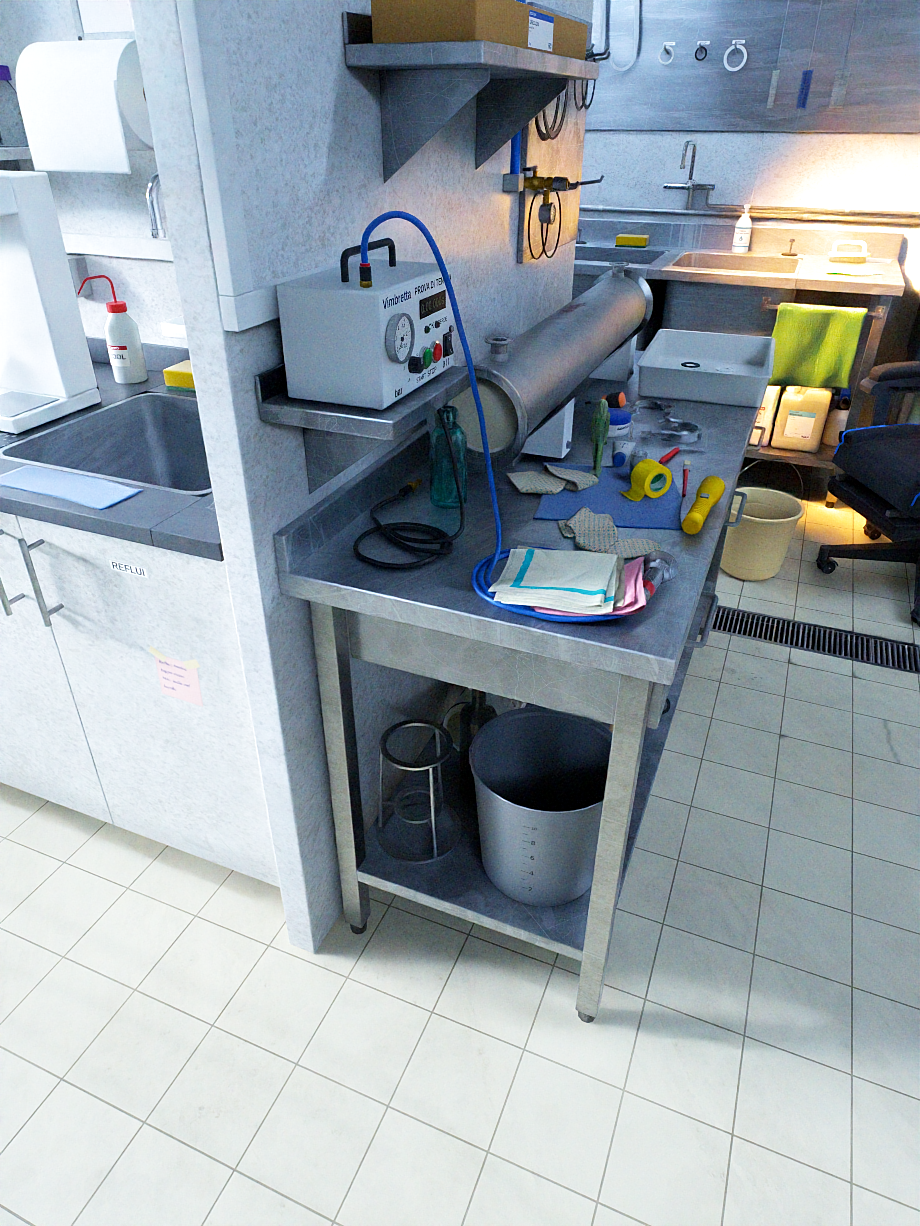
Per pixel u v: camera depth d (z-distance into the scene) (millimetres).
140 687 1456
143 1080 1386
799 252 3515
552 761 1571
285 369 1032
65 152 1510
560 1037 1452
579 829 1333
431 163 1360
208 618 1291
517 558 1194
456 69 1113
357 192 1168
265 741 1319
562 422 1494
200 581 1256
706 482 1363
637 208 3692
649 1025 1471
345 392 1013
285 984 1539
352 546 1245
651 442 1642
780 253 3535
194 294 953
